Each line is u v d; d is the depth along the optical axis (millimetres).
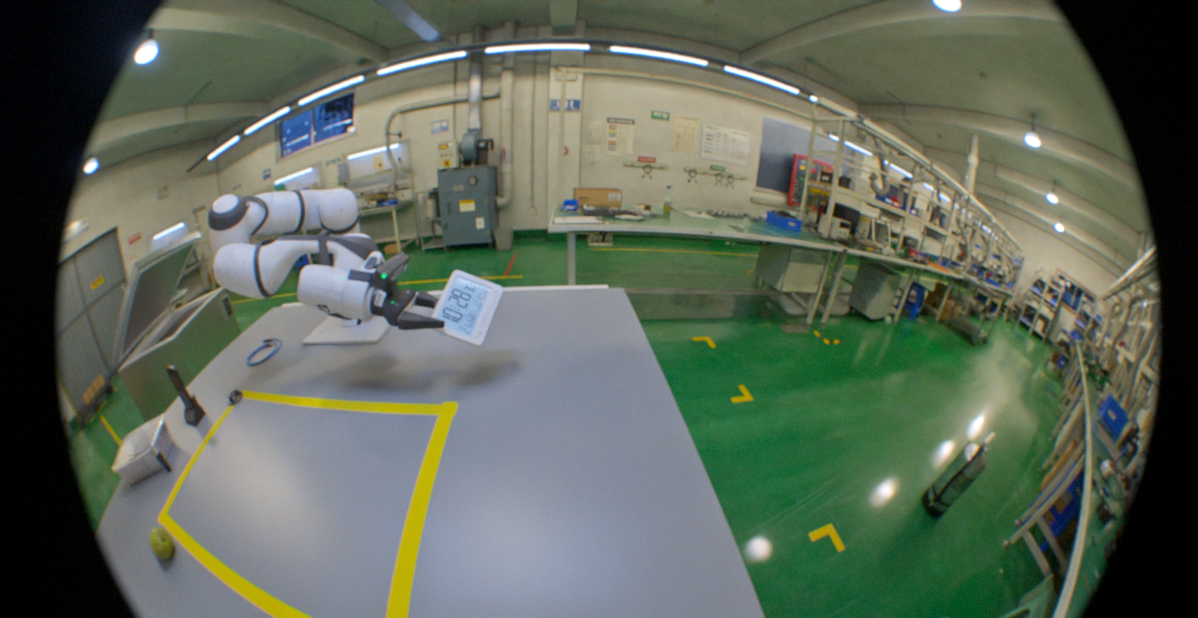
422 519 324
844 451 1313
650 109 4031
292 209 477
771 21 2301
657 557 314
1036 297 2968
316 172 3501
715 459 1342
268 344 598
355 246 497
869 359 2105
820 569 799
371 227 4246
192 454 219
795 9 1847
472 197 3786
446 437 457
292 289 2972
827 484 1151
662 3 2437
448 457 423
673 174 4589
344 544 255
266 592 135
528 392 573
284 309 820
